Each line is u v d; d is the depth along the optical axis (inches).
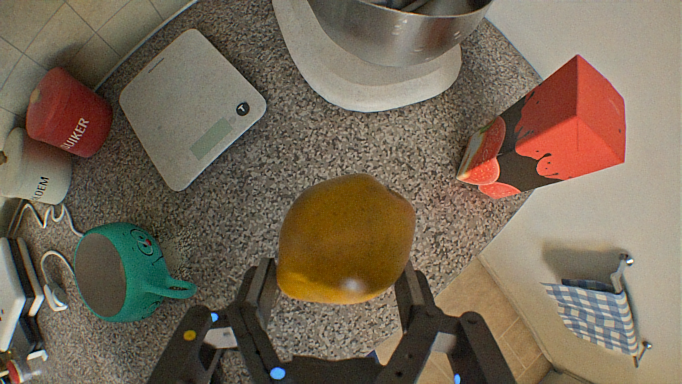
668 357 11.59
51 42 8.77
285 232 5.31
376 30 9.01
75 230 13.63
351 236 4.80
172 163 13.87
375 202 4.97
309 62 14.15
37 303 11.84
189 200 14.37
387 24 8.54
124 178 14.38
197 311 4.47
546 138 7.61
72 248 13.63
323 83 14.10
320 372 3.72
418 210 14.66
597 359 27.74
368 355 37.04
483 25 16.43
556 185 21.83
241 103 14.27
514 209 14.84
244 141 14.85
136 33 14.50
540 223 27.49
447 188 14.85
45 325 12.56
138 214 14.16
